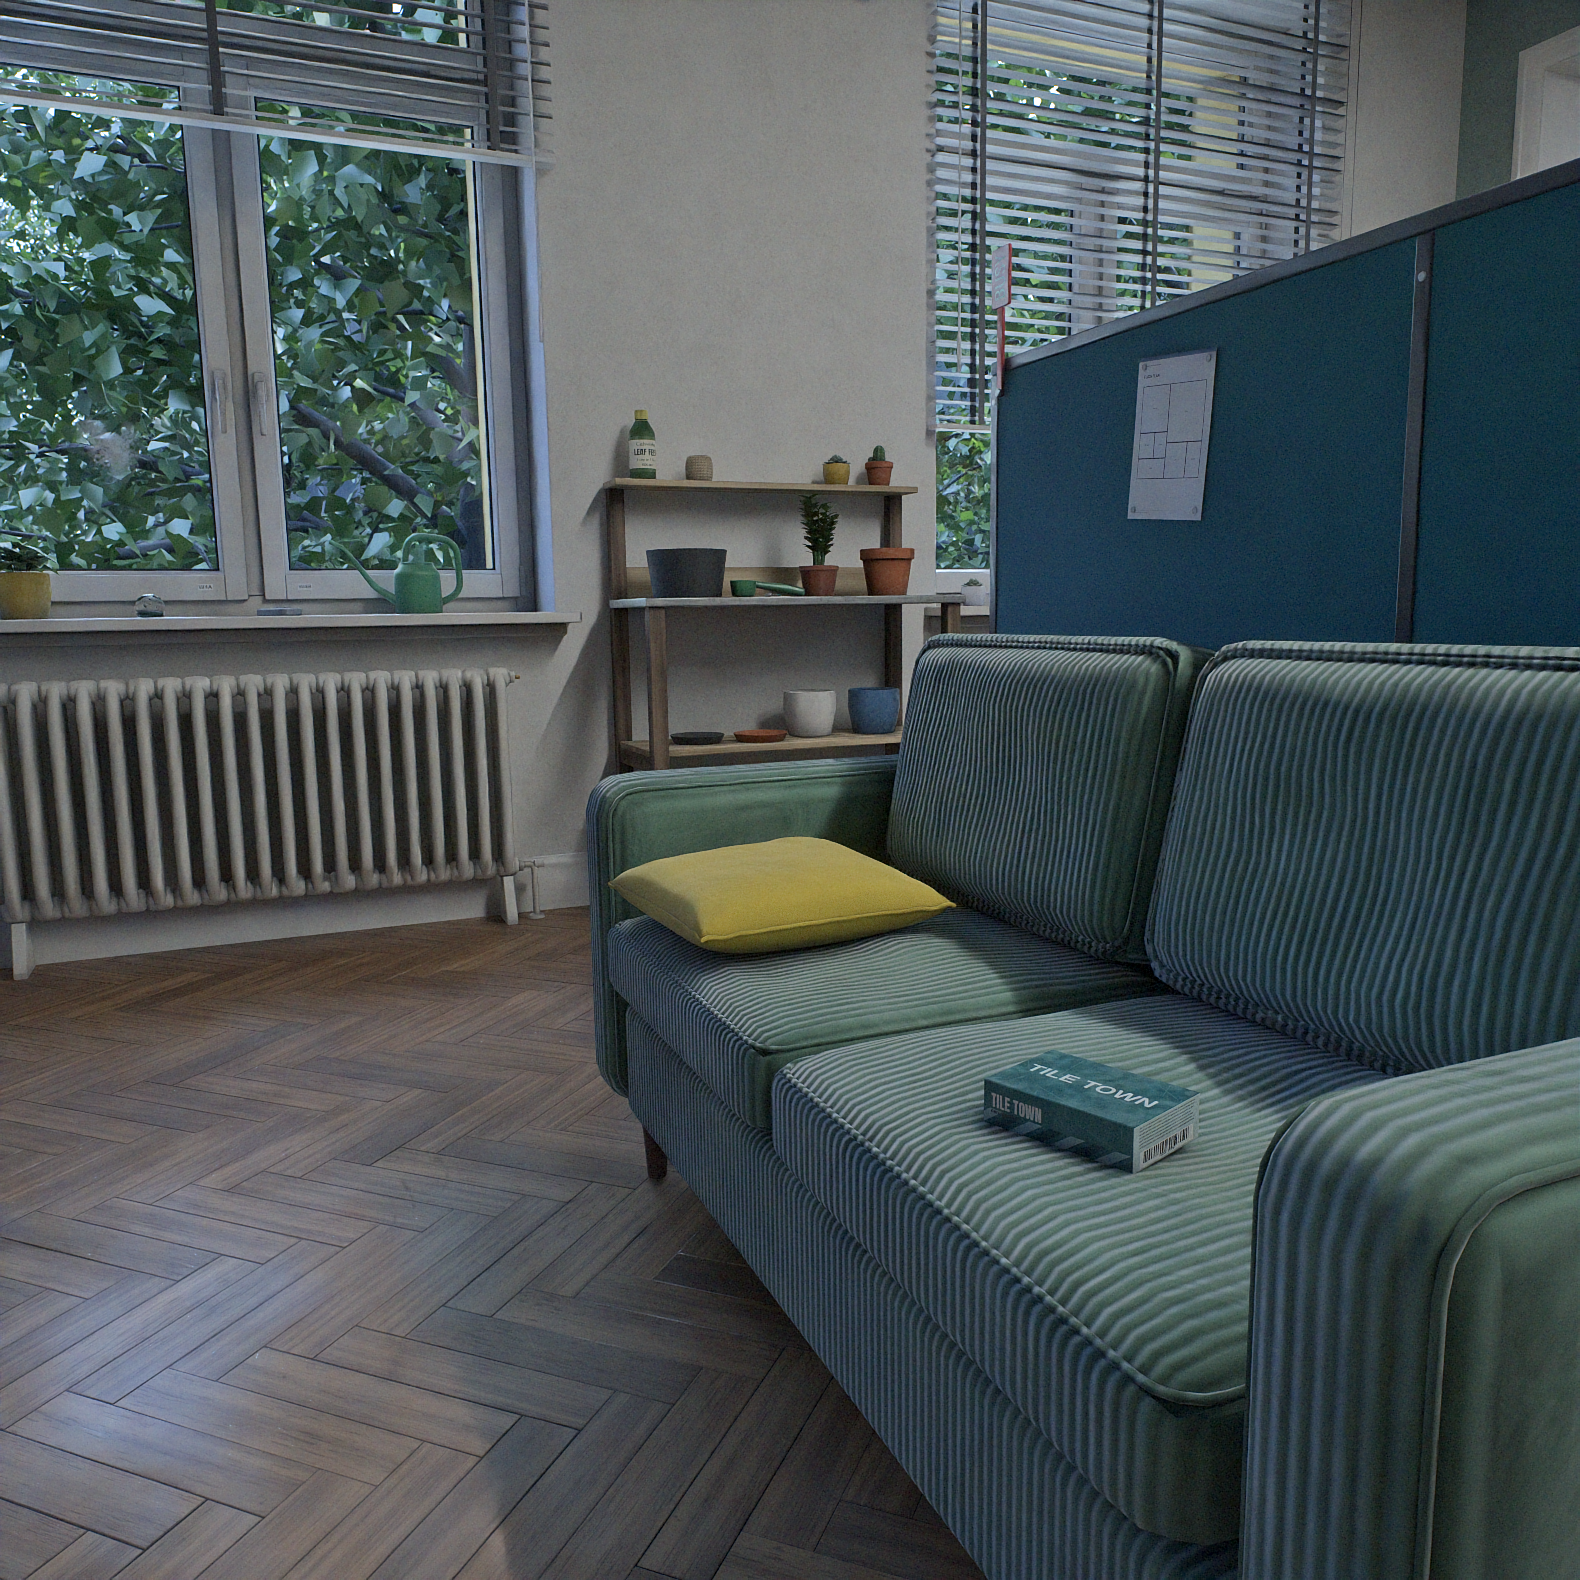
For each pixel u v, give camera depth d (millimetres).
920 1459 956
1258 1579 589
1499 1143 525
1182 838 1225
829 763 1829
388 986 2791
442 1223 1697
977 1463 873
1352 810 1046
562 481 3369
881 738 3454
